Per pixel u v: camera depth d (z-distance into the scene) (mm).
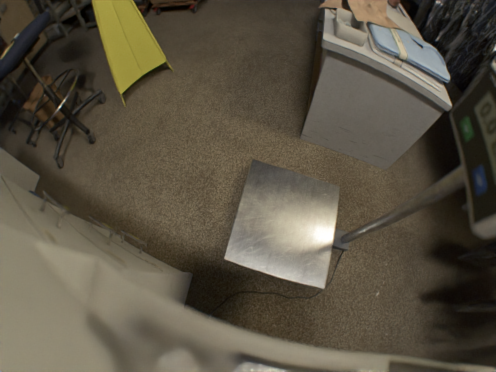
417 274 740
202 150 964
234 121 1027
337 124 816
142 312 50
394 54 467
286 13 1508
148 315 50
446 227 819
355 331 670
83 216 826
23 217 167
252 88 1116
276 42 1305
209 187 896
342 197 885
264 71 1175
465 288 673
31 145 1014
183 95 1100
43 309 55
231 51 1255
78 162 943
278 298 733
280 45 1291
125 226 820
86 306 92
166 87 1131
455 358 520
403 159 970
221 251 798
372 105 656
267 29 1378
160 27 1449
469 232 797
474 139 178
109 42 742
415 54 454
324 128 868
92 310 93
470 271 705
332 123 823
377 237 816
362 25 526
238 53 1246
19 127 1117
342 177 921
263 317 706
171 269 620
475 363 454
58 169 927
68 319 66
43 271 85
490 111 139
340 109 740
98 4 556
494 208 128
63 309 70
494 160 134
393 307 694
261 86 1123
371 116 701
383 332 656
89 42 1522
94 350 60
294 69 1190
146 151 963
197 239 813
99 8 574
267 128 1013
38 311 50
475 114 174
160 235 813
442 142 1040
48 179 900
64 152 973
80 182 896
